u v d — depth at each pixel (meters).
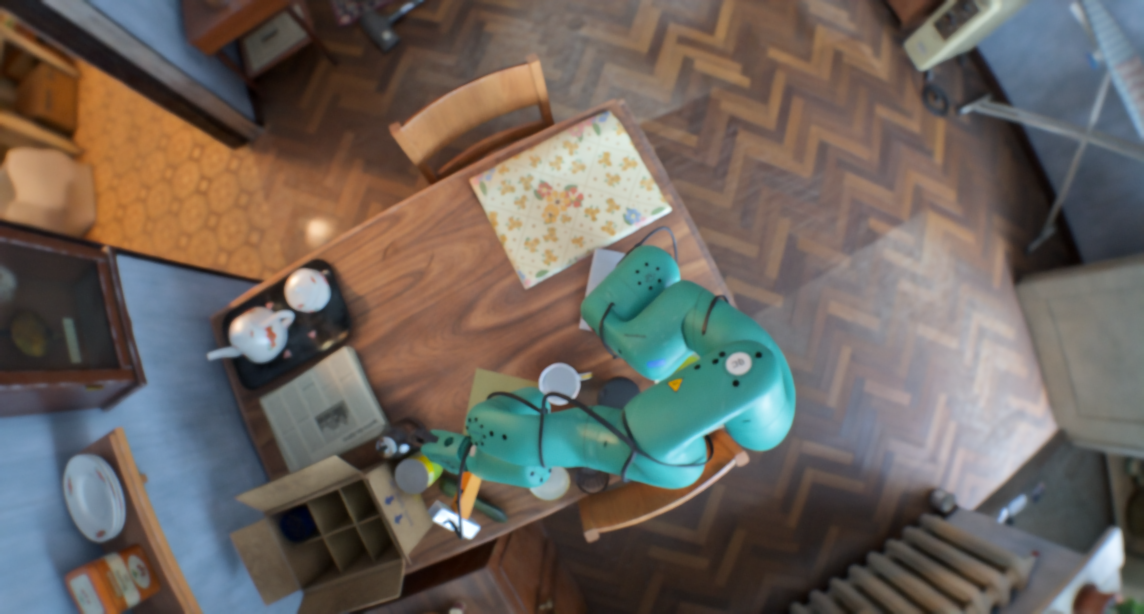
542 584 1.278
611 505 1.002
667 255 0.752
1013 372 1.779
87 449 0.538
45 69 1.677
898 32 1.945
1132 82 1.030
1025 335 1.796
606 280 0.760
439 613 0.938
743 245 1.836
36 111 1.618
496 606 0.965
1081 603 0.805
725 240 1.838
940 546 1.341
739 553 1.717
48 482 0.479
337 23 1.945
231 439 0.989
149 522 0.529
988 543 1.195
